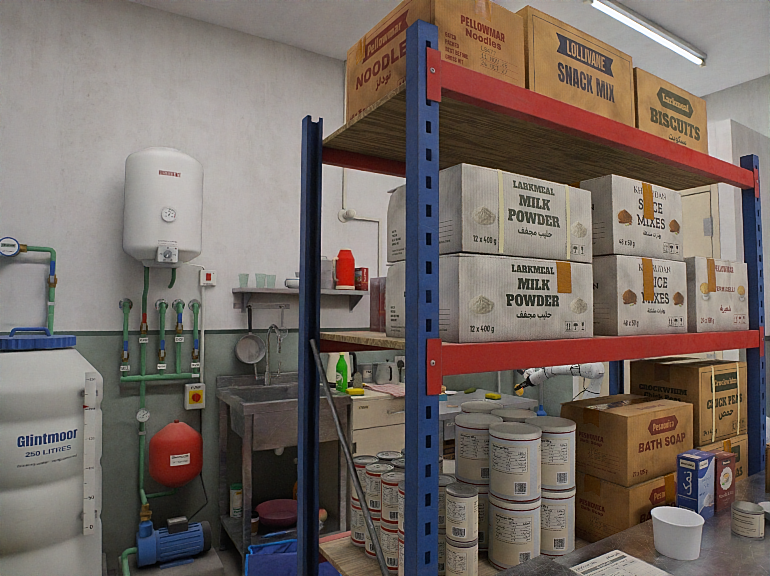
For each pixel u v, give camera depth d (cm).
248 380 280.8
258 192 289.9
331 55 316.0
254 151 289.4
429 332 84.6
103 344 244.8
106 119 248.9
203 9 265.0
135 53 256.9
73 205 240.0
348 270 303.9
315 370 130.9
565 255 105.8
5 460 175.2
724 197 262.1
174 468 234.6
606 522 123.6
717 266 142.8
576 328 106.6
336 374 272.5
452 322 91.3
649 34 272.3
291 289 278.4
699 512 109.0
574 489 123.0
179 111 268.0
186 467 237.5
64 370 194.1
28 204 230.0
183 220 232.4
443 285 93.8
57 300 235.1
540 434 117.0
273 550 216.6
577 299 107.2
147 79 259.8
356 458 132.3
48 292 233.2
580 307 107.9
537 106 101.3
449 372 86.6
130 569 221.1
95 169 245.6
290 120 301.9
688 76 335.5
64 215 237.9
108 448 244.0
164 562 225.5
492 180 94.9
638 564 91.6
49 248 229.1
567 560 93.8
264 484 285.0
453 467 141.5
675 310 130.0
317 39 296.7
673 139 152.4
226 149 280.8
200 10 265.9
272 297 292.0
